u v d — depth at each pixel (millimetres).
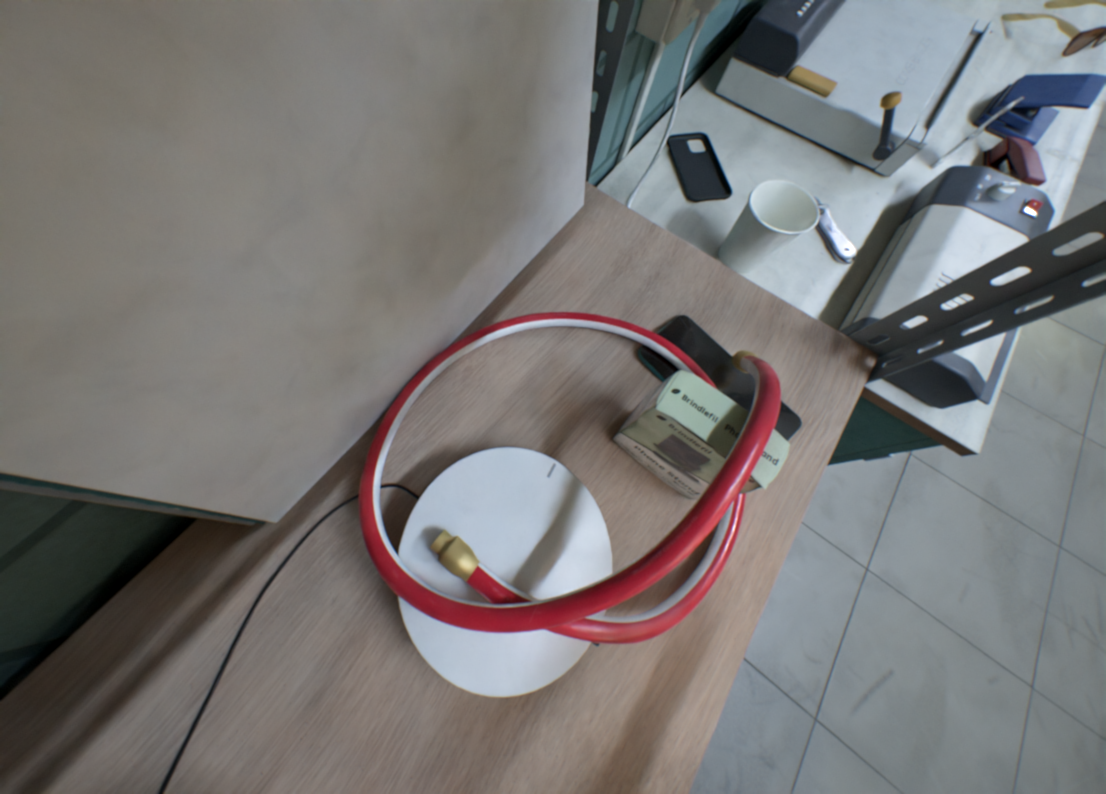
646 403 330
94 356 186
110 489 223
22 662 323
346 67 205
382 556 297
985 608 1204
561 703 313
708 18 696
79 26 138
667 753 306
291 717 301
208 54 164
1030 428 1424
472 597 301
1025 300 331
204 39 161
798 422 400
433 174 283
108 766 288
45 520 263
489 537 316
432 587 288
